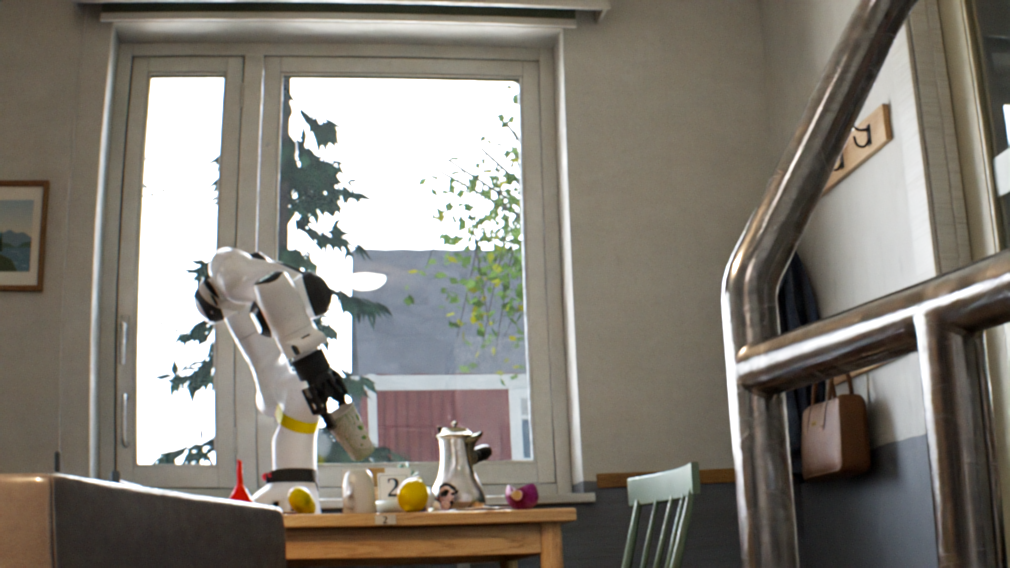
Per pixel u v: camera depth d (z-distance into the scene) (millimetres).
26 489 1458
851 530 3507
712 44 4151
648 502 3301
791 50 3953
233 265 2824
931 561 3041
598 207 3906
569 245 3858
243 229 3720
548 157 4059
